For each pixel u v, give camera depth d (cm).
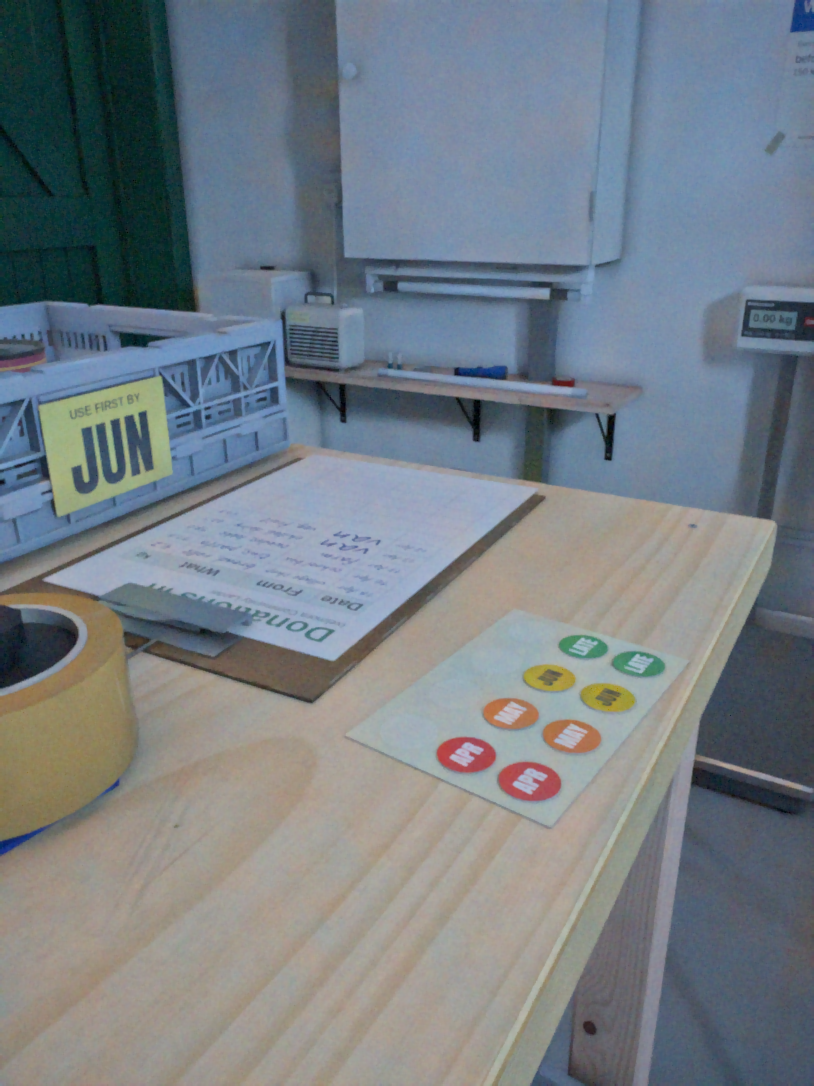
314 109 233.3
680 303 201.9
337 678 41.6
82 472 57.5
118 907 28.8
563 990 28.2
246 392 70.8
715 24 180.0
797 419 197.4
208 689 41.2
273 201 249.7
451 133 192.3
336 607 48.4
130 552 56.1
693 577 52.3
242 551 56.1
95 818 32.9
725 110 184.2
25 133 239.1
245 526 60.2
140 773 35.4
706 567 53.7
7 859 30.9
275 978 26.1
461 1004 25.2
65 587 51.4
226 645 44.3
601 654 43.6
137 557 55.4
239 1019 24.8
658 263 201.5
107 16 248.0
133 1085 23.0
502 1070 23.6
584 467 228.0
